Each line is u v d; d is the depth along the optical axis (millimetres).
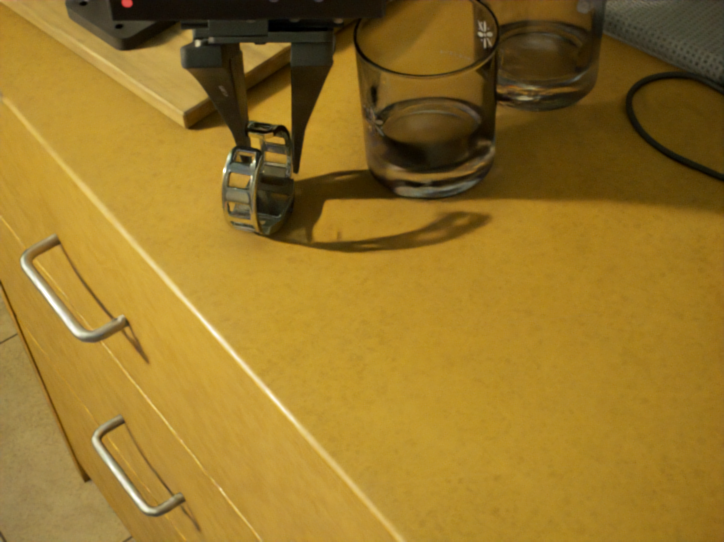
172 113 755
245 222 663
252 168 648
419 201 699
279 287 661
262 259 676
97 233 770
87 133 759
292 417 602
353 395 608
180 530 1105
